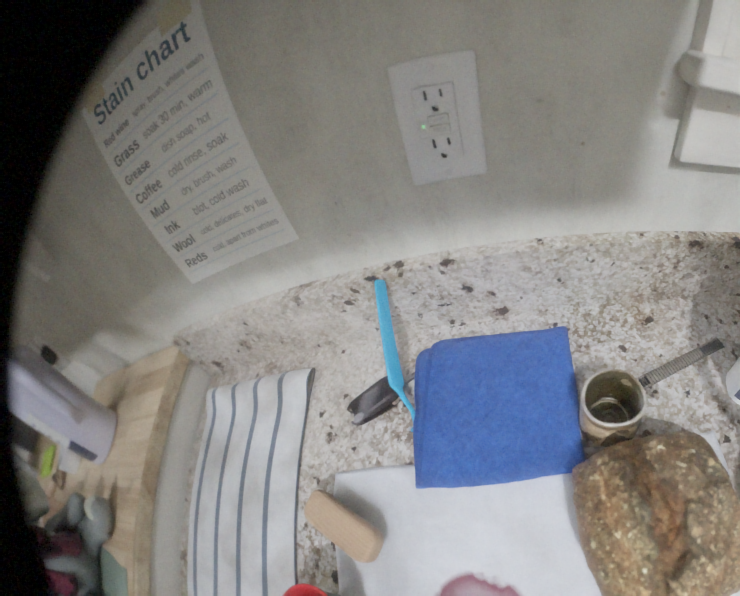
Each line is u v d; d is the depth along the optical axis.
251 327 0.284
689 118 0.234
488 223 0.309
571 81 0.203
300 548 0.240
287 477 0.269
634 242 0.347
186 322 0.241
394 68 0.152
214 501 0.229
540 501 0.302
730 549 0.220
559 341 0.381
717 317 0.437
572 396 0.351
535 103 0.214
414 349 0.373
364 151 0.203
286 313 0.291
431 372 0.345
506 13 0.143
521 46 0.169
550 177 0.281
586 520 0.245
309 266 0.276
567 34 0.167
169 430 0.220
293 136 0.161
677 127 0.253
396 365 0.315
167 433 0.216
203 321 0.252
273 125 0.143
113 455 0.143
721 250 0.379
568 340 0.386
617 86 0.213
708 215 0.354
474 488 0.301
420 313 0.364
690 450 0.267
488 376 0.355
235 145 0.135
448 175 0.247
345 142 0.189
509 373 0.359
